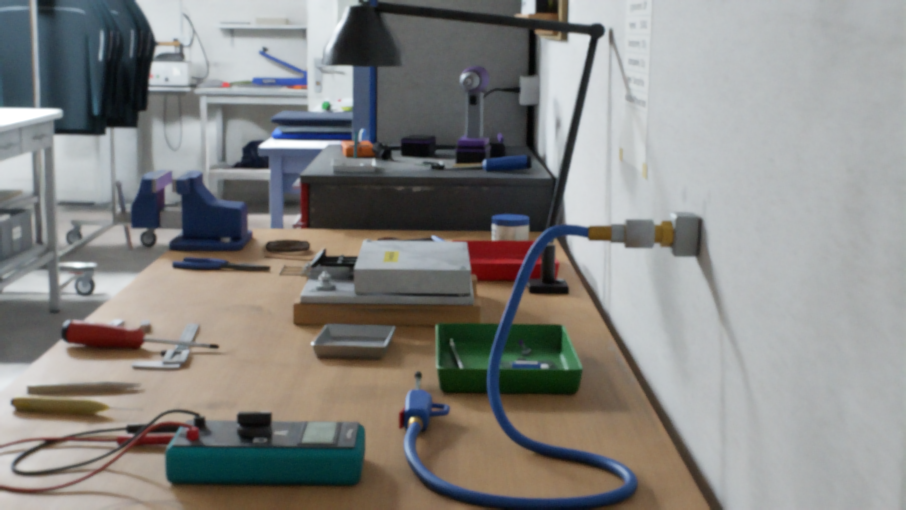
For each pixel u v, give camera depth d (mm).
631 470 1155
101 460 1192
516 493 1123
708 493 1198
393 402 1388
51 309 5865
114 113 6425
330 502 1095
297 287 1984
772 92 989
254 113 9470
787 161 945
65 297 6194
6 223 5480
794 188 925
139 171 9140
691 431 1280
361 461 1135
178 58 8917
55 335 5446
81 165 9524
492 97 3302
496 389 1264
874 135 759
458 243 1930
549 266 1975
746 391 1059
